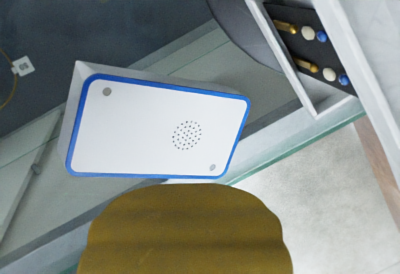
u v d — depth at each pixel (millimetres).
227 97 314
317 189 1483
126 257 192
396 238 1601
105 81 266
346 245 1584
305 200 1493
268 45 321
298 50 271
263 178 1442
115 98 274
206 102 308
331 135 1415
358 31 151
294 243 1553
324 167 1455
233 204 227
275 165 1429
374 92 144
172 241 203
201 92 302
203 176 336
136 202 228
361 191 1507
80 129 272
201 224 211
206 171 336
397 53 155
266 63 328
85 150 280
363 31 151
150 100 286
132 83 274
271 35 273
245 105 326
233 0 306
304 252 1573
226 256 192
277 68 330
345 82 225
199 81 329
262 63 328
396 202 1396
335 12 133
